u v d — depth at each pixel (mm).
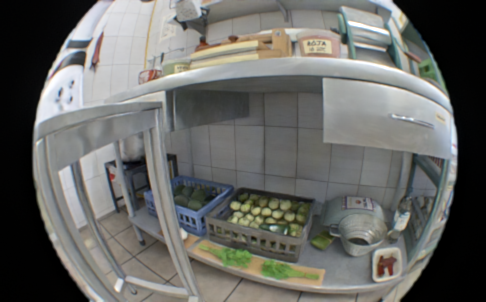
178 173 1432
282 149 1150
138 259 850
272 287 733
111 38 1025
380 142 319
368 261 539
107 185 1292
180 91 594
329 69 330
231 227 718
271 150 1182
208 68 446
